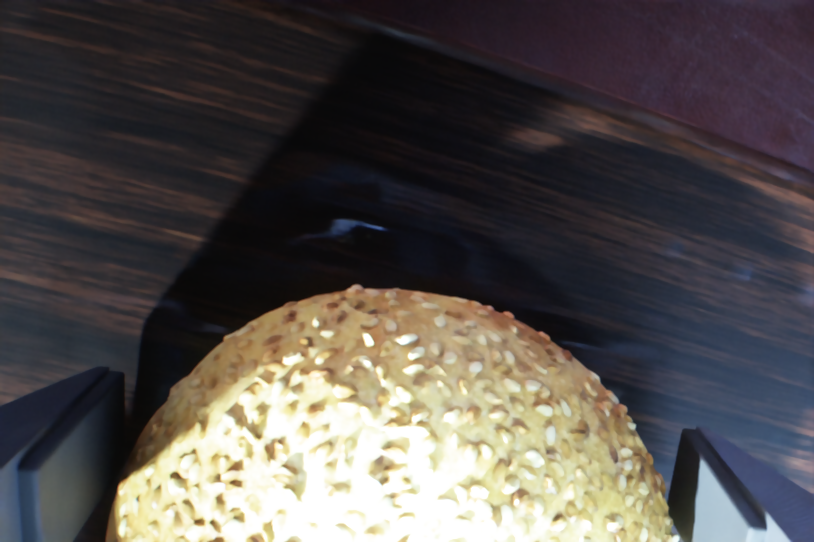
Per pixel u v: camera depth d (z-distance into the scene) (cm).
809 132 44.5
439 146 11.9
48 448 8.6
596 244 13.0
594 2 39.4
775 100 43.5
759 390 14.6
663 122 12.9
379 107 11.5
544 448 10.7
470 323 10.9
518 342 11.2
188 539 9.5
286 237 11.6
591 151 12.6
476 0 37.7
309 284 11.9
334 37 11.0
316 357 9.9
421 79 11.5
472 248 12.5
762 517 10.8
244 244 11.4
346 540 9.6
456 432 10.1
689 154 13.1
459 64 11.7
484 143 12.1
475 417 10.2
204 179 11.0
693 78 41.9
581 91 12.4
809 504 11.3
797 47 43.1
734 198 13.5
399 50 11.4
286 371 9.8
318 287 11.9
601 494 11.2
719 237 13.6
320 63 11.0
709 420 14.5
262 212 11.4
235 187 11.2
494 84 11.9
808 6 42.7
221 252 11.3
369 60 11.2
